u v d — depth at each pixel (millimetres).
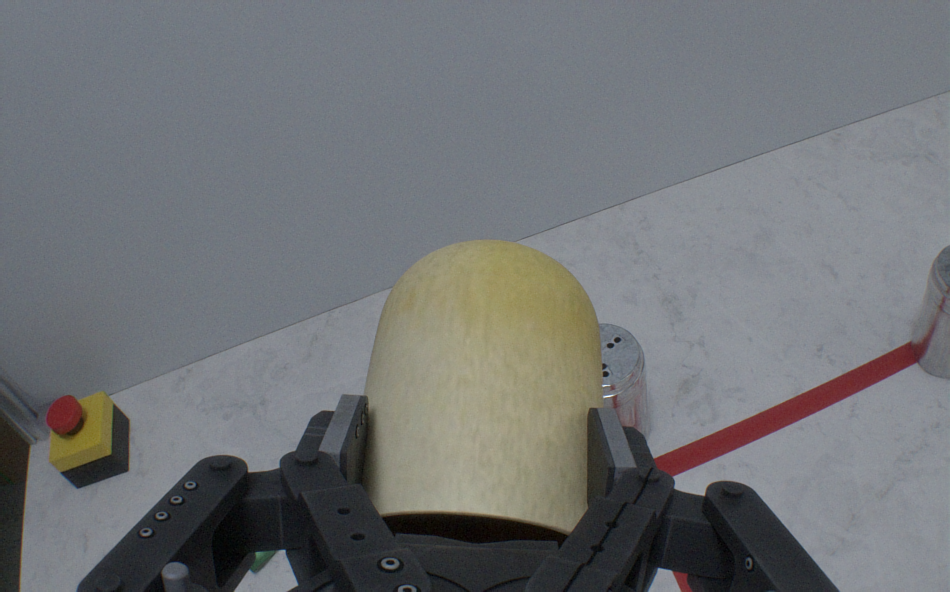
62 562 664
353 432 186
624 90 710
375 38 612
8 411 741
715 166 805
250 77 605
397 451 200
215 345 794
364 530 135
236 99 615
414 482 193
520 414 200
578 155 750
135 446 742
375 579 118
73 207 635
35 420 762
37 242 646
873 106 801
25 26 510
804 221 732
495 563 138
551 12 635
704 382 642
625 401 553
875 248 688
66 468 695
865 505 530
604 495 178
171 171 642
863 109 801
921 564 485
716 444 600
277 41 590
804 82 754
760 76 735
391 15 601
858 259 684
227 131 633
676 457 602
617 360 552
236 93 611
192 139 628
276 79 613
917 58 766
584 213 804
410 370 211
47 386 766
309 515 141
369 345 759
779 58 725
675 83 718
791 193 761
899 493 527
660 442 615
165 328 759
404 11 602
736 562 146
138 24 543
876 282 662
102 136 598
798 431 588
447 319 215
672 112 741
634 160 772
